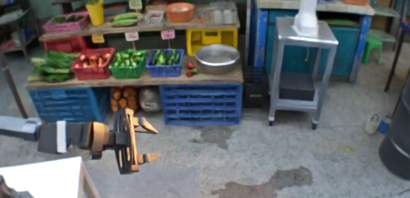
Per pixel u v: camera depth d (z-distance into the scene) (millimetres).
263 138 2103
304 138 2086
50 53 2203
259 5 2213
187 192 1734
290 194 1695
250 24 2763
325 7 2197
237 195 1709
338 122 2217
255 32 2456
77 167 955
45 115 2192
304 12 1755
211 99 2084
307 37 1744
